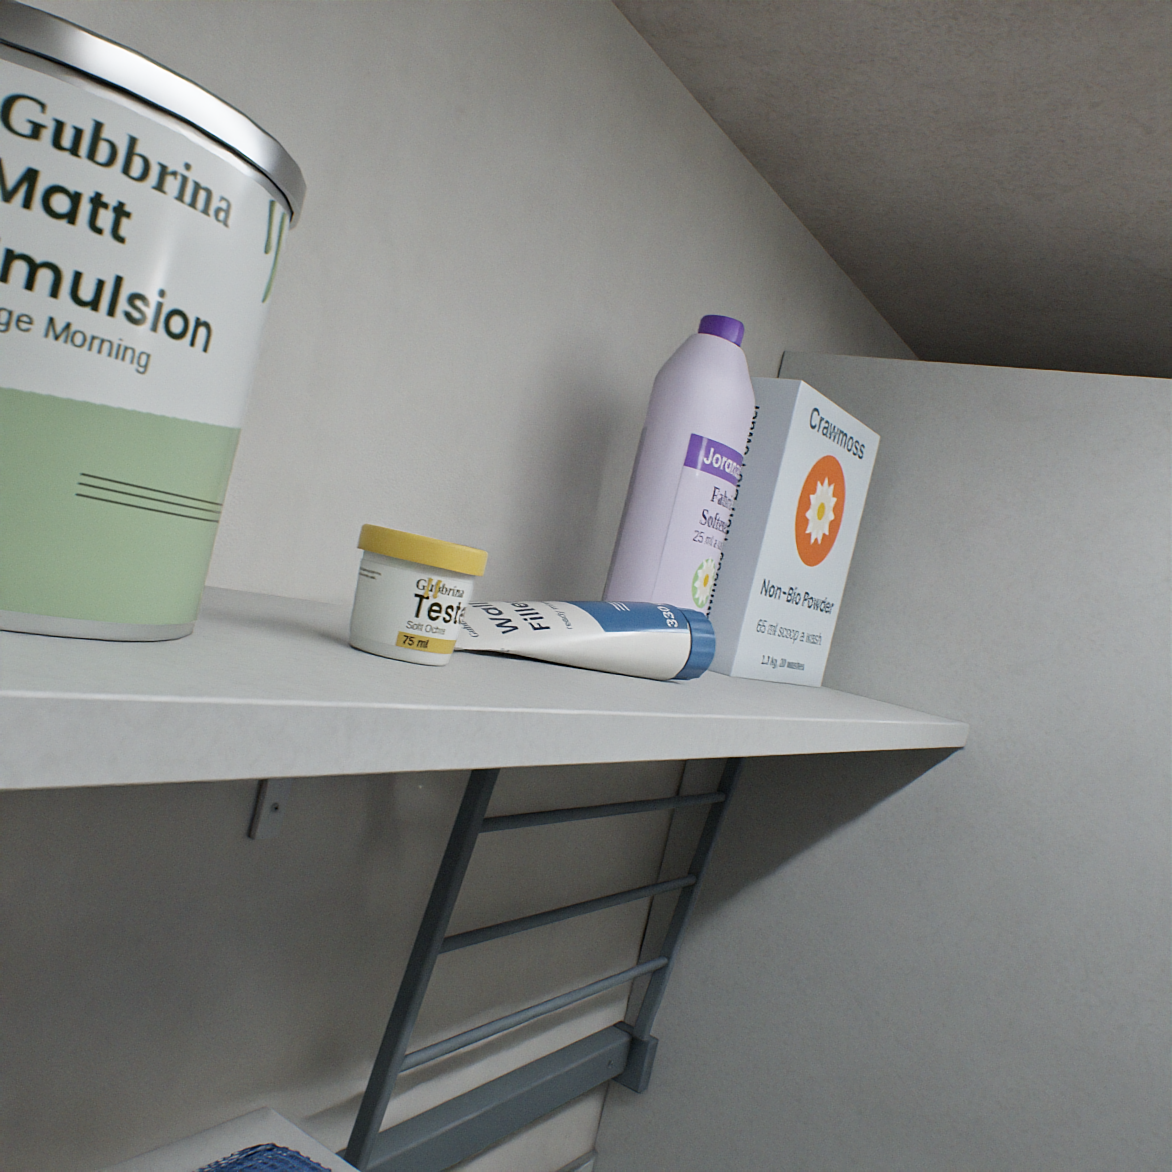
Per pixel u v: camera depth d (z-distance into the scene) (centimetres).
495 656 54.2
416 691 34.7
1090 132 79.0
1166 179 83.3
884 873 99.2
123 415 29.2
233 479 57.5
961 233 102.6
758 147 94.1
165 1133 62.8
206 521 33.5
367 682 34.1
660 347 91.1
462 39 64.9
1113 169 83.7
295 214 35.4
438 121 64.6
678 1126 107.1
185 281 29.9
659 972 105.8
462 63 65.3
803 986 102.0
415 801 75.9
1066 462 95.1
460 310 69.6
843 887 101.1
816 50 76.4
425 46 62.6
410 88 62.2
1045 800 92.6
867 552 103.9
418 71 62.5
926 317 130.1
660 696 53.0
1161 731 88.5
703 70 82.9
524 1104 91.8
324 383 61.3
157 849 58.2
